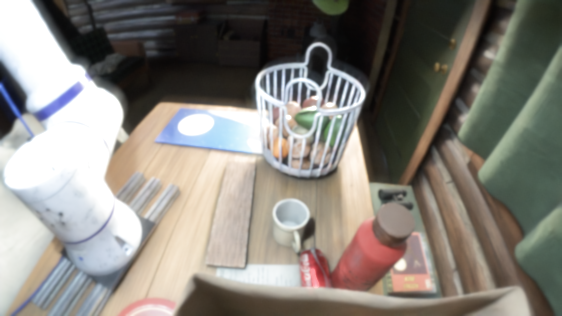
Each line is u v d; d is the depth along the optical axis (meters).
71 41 1.985
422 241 0.911
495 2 0.734
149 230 0.535
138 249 0.522
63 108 0.384
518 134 0.498
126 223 0.479
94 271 0.417
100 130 0.445
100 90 0.512
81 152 0.345
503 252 0.651
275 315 0.242
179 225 0.597
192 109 1.006
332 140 0.662
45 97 0.351
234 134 0.887
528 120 0.463
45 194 0.285
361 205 0.680
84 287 0.425
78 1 3.030
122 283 0.461
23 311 0.354
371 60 2.273
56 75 0.365
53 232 0.342
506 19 0.672
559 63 0.359
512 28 0.512
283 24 3.125
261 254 0.557
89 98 0.433
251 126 0.929
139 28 3.388
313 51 2.547
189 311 0.173
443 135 1.180
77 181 0.333
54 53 0.354
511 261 0.610
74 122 0.396
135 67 2.467
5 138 0.612
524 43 0.489
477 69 0.911
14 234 0.603
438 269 1.020
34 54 0.315
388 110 2.026
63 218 0.326
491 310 0.180
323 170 0.706
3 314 0.438
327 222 0.634
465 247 0.870
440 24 1.143
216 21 3.113
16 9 0.262
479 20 0.790
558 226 0.344
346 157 0.833
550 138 0.415
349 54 3.289
